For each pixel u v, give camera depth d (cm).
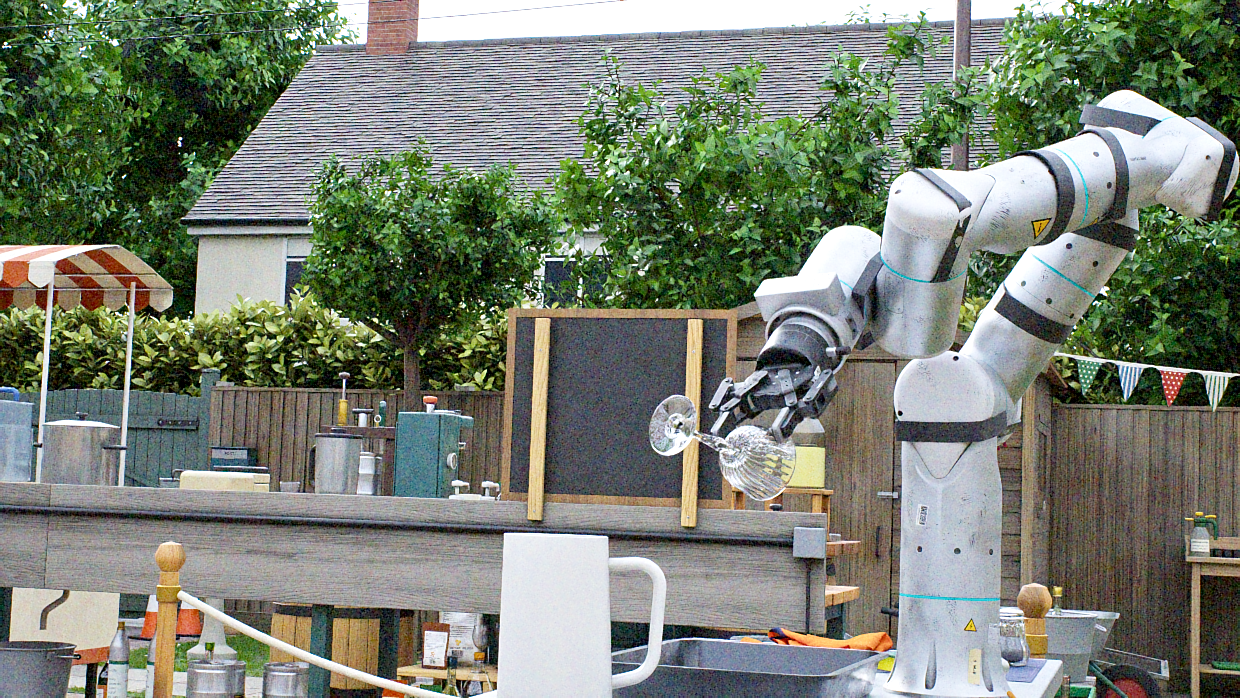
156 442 1353.9
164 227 3307.2
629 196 1600.9
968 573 219.7
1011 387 229.5
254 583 529.4
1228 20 1959.2
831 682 193.5
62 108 2608.5
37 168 2480.5
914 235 199.0
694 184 1682.1
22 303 842.1
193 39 3356.4
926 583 220.8
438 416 528.3
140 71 3294.8
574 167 1711.3
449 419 531.3
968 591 219.6
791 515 485.6
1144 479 1143.5
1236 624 1120.7
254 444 1324.7
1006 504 981.7
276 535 528.8
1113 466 1149.4
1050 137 2172.9
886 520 999.3
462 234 1179.4
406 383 1218.8
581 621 170.8
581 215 1768.3
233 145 3416.6
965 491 220.5
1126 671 918.5
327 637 527.4
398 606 515.8
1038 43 1968.3
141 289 822.9
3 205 2336.5
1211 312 1349.1
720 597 489.2
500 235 1178.8
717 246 1606.4
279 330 1994.2
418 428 529.7
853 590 529.3
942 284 202.6
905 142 1623.2
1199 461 1135.8
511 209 1199.4
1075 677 643.1
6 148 2599.3
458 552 512.0
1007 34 2202.4
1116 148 210.2
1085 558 1150.0
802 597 482.8
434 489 526.6
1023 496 978.1
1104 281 226.9
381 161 1187.7
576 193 1695.9
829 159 1564.6
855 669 200.3
